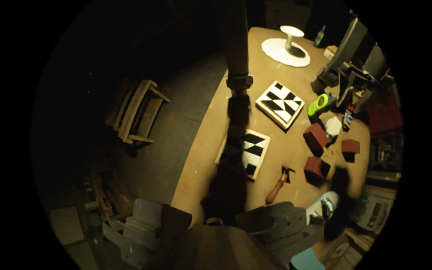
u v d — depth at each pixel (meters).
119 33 1.933
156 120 1.542
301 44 0.299
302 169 0.249
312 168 0.204
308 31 0.975
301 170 0.250
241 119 0.335
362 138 0.152
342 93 0.087
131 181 1.554
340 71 0.065
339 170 0.192
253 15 1.530
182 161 1.265
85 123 2.516
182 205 0.342
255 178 0.291
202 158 0.351
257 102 0.307
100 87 2.742
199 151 0.358
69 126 1.587
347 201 0.143
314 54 0.271
